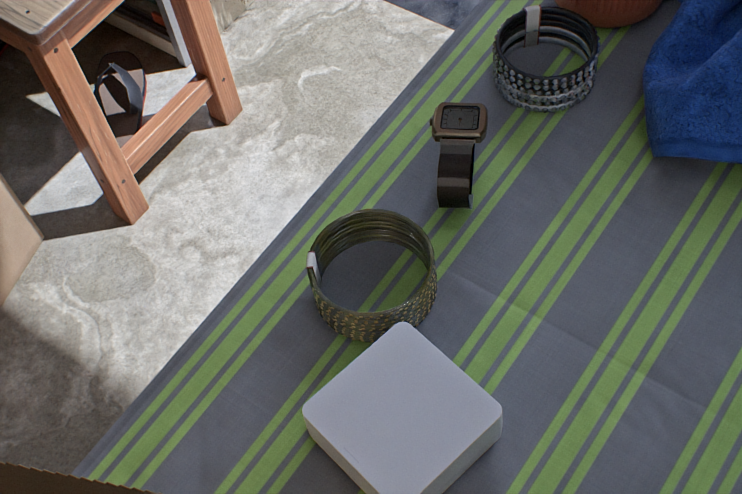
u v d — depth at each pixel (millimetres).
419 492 433
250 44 1980
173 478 482
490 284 524
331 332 518
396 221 521
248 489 475
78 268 1721
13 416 1575
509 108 589
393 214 517
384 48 1936
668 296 509
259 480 477
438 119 553
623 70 597
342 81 1899
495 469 468
